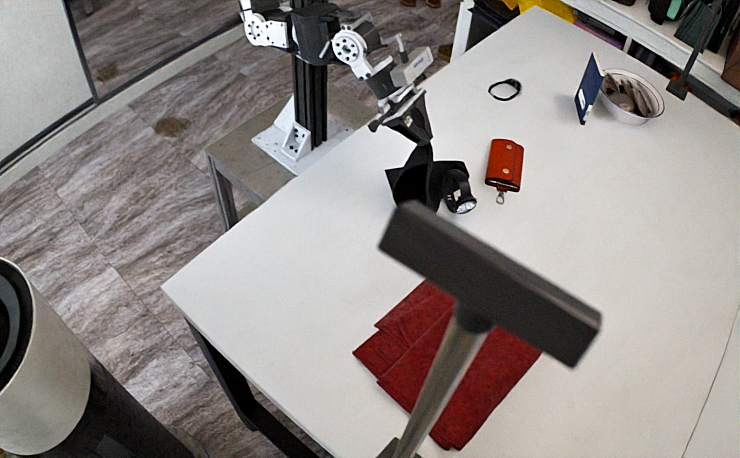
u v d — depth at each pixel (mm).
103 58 1983
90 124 2114
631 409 720
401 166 989
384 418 708
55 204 1863
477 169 996
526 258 881
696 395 731
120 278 1692
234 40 2528
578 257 887
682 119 1157
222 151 1413
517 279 256
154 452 969
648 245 912
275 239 877
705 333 802
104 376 789
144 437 920
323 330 784
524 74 1195
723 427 595
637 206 968
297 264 850
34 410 568
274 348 762
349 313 804
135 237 1795
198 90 2286
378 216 917
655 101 1126
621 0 1342
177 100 2242
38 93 1845
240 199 1922
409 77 742
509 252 886
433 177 946
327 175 966
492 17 1670
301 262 853
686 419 707
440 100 1111
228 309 795
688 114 1173
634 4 1374
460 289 269
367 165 986
